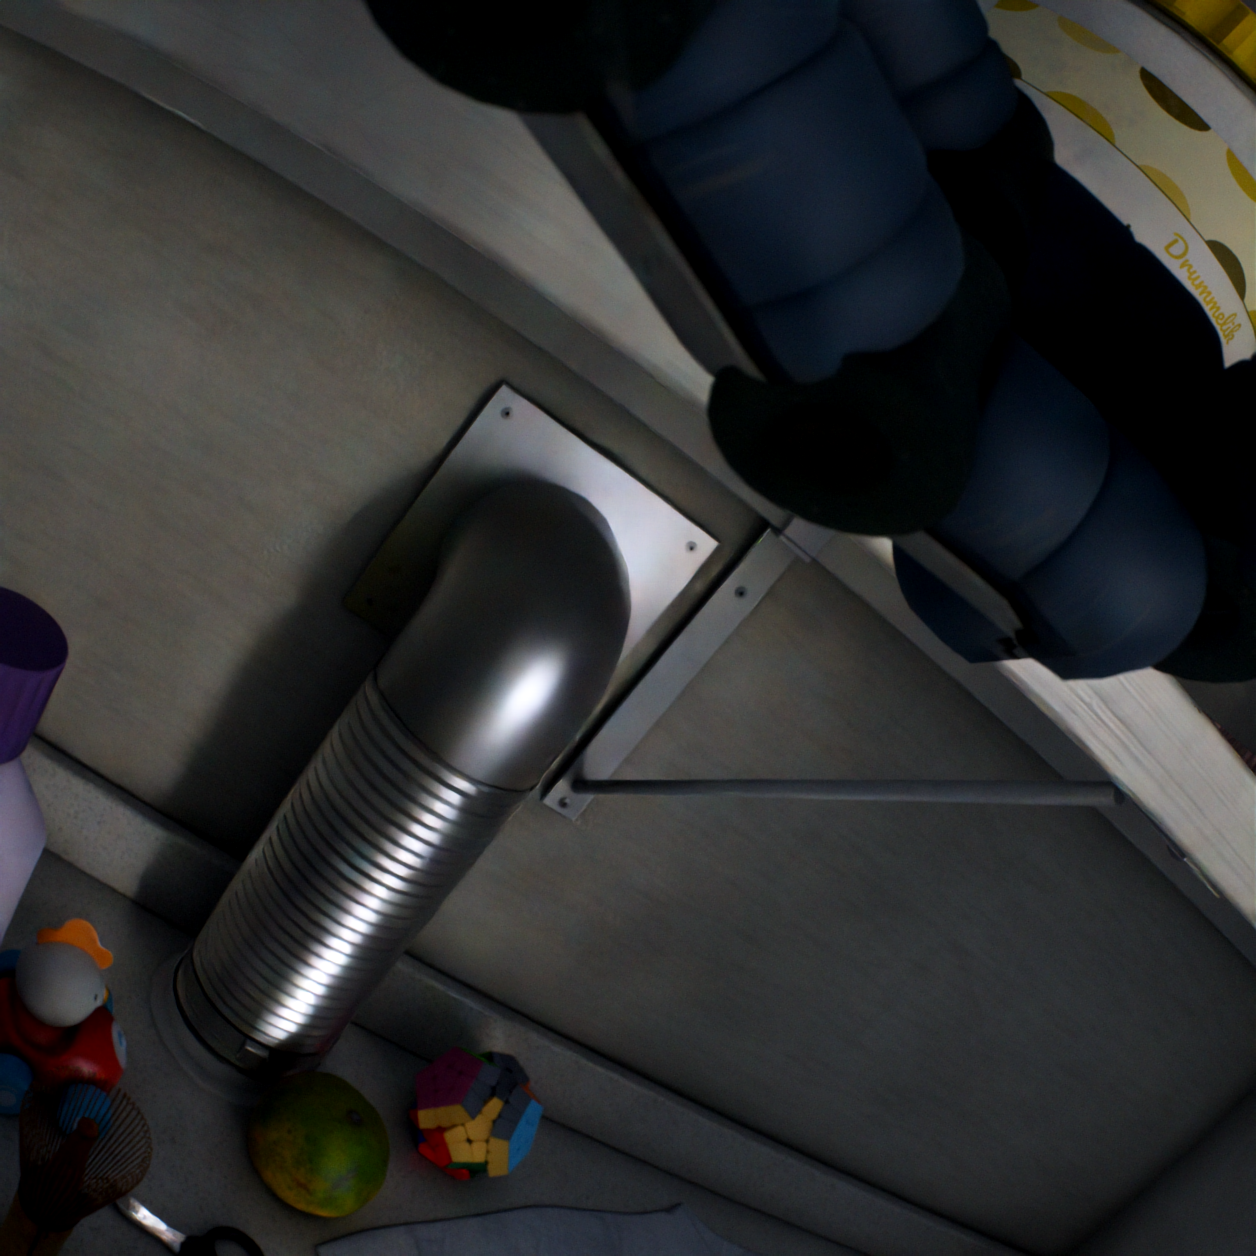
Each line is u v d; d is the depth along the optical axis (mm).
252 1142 562
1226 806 188
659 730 684
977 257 52
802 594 652
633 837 720
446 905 725
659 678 658
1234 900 201
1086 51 156
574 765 679
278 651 621
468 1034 756
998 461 53
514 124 118
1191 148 158
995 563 57
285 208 494
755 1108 860
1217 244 167
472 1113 658
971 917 795
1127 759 179
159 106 447
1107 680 171
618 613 549
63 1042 502
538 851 715
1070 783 349
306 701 640
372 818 543
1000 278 54
